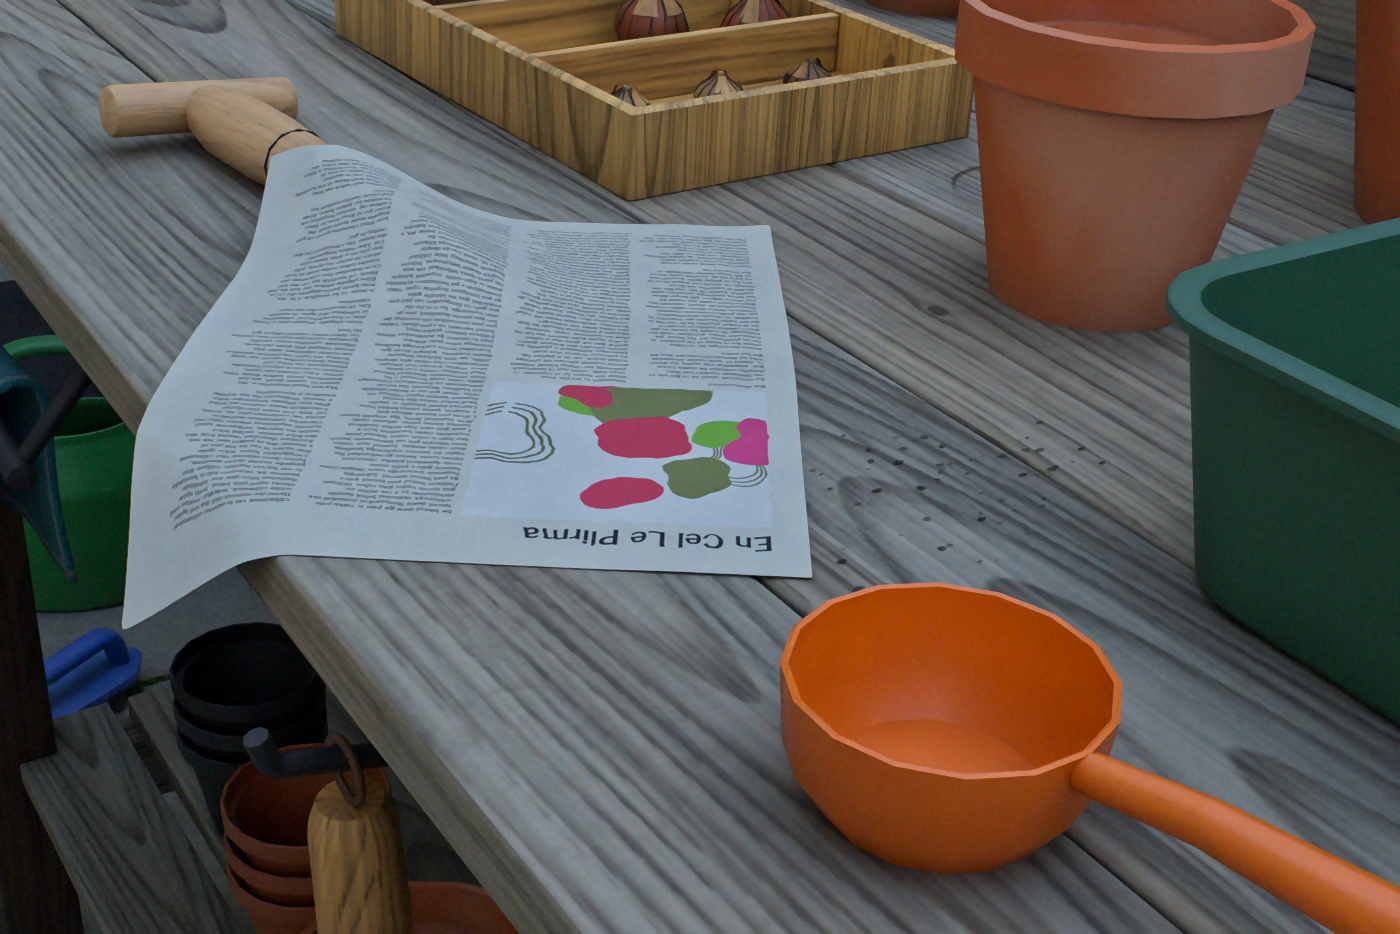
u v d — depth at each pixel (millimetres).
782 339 674
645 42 886
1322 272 533
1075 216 669
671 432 603
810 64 914
